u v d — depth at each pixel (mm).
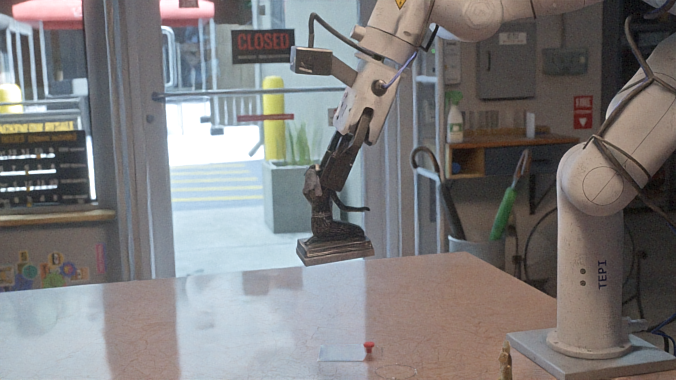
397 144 3827
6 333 1475
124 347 1384
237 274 1842
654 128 1111
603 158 1129
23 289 3522
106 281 3594
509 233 3923
